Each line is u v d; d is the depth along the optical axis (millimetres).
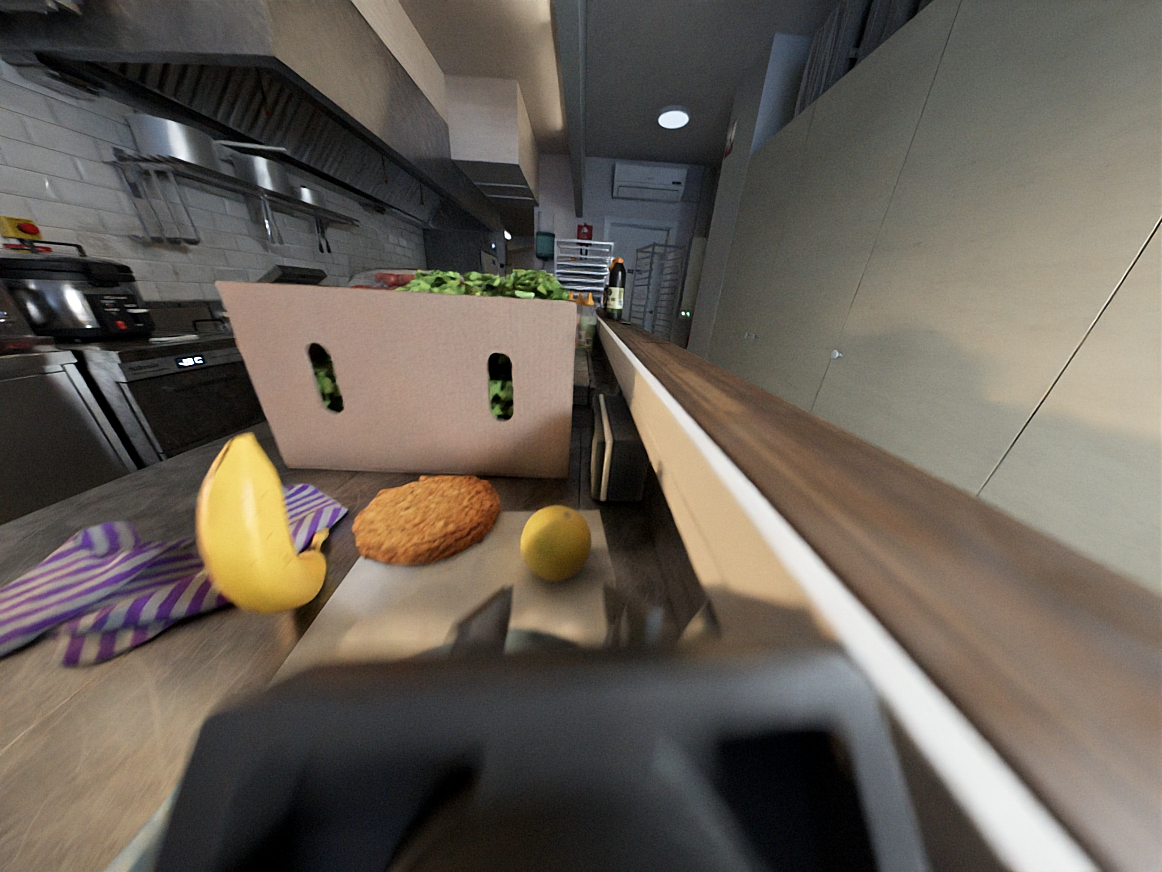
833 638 79
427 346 340
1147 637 79
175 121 1468
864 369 1051
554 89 2282
